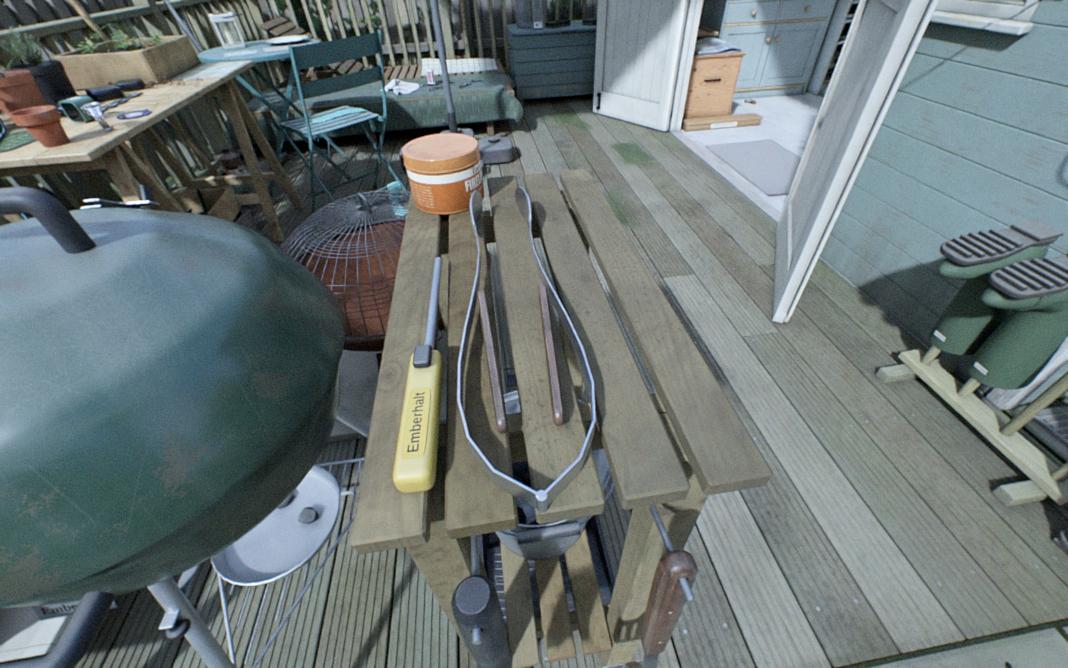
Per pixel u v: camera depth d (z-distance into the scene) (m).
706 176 2.560
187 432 0.378
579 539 0.816
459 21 4.042
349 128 3.014
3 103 1.278
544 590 0.754
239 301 0.433
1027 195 1.140
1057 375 1.192
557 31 3.449
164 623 0.524
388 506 0.280
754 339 1.515
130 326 0.371
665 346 0.382
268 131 2.944
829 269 1.816
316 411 0.508
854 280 1.722
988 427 1.150
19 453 0.318
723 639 0.872
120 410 0.347
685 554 0.292
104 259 0.396
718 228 2.105
